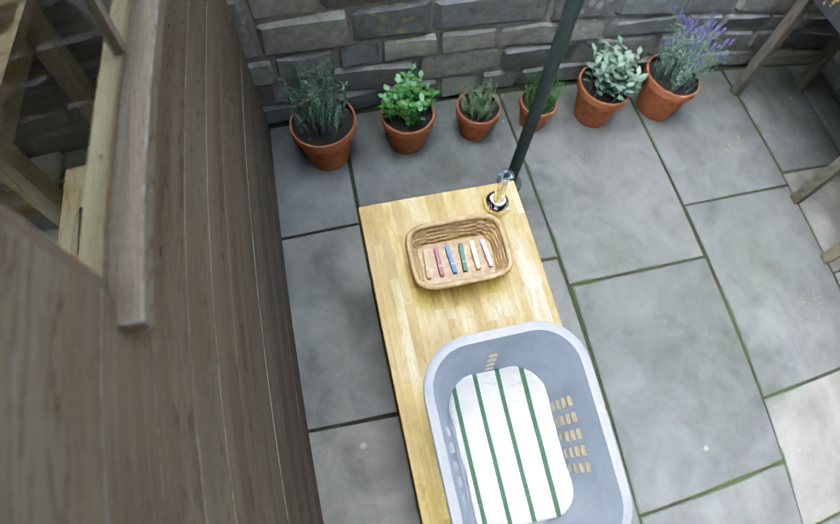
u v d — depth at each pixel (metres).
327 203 1.853
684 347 1.648
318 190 1.875
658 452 1.508
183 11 0.893
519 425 1.054
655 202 1.879
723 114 2.073
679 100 1.852
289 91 1.678
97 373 0.412
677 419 1.549
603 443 0.876
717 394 1.581
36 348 0.331
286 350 1.434
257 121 1.659
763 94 2.136
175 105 0.778
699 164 1.956
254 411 0.933
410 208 1.280
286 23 1.546
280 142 1.962
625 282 1.743
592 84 1.900
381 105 1.726
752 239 1.821
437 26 1.698
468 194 1.298
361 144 1.961
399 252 1.231
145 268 0.496
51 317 0.359
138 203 0.521
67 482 0.330
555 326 0.955
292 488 1.105
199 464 0.605
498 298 1.187
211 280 0.830
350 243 1.791
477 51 1.860
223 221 0.979
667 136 2.009
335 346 1.643
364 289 1.723
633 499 1.455
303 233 1.809
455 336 1.150
